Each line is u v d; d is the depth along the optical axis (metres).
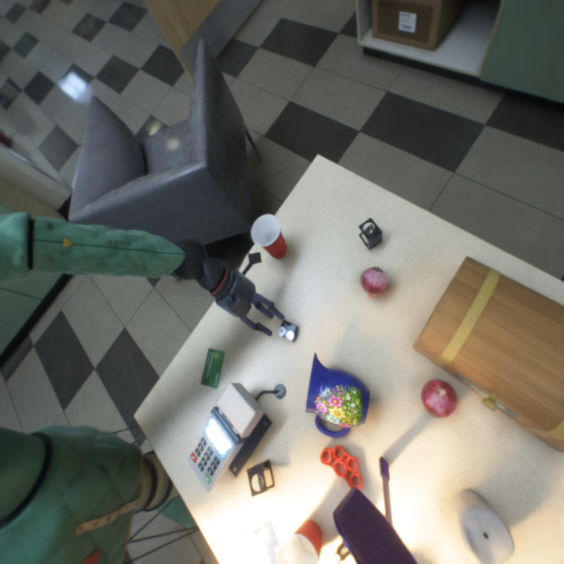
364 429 0.594
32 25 4.038
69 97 3.034
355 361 0.640
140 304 1.859
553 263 1.213
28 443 0.605
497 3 1.563
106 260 0.441
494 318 0.466
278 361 0.695
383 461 0.540
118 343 1.818
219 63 2.384
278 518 0.594
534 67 1.280
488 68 1.407
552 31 1.151
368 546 0.216
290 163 1.824
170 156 1.429
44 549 0.572
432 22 1.498
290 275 0.756
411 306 0.638
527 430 0.511
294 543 0.546
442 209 1.430
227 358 0.740
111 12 3.348
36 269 0.396
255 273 0.791
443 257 0.648
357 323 0.664
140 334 1.785
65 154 2.711
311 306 0.711
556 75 1.248
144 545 1.389
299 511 0.586
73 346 1.932
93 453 0.698
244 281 0.598
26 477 0.576
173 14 2.027
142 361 1.719
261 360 0.710
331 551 0.550
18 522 0.564
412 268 0.663
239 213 1.263
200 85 1.160
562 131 1.363
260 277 0.782
